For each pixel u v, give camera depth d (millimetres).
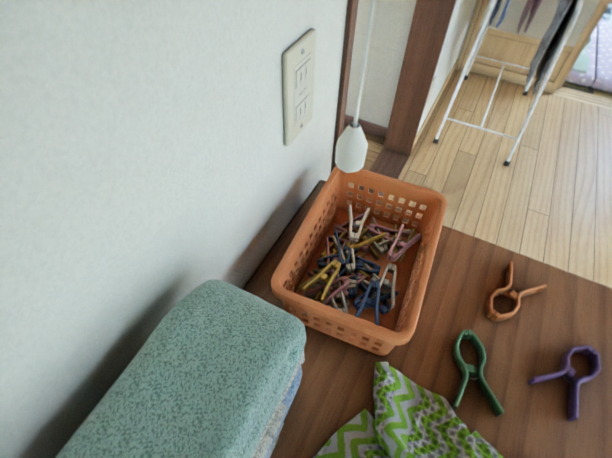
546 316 523
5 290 214
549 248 1545
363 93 1847
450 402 448
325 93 550
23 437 268
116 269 290
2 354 228
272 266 560
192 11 263
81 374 298
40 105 194
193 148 320
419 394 450
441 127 1875
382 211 604
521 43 2197
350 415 436
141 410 280
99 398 331
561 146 1967
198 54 284
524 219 1640
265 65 375
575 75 2317
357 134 218
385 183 565
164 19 244
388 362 476
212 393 285
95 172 240
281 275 455
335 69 551
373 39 1646
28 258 220
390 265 529
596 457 417
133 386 289
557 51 1446
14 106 183
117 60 225
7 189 195
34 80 187
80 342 284
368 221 616
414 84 1615
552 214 1664
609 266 1498
